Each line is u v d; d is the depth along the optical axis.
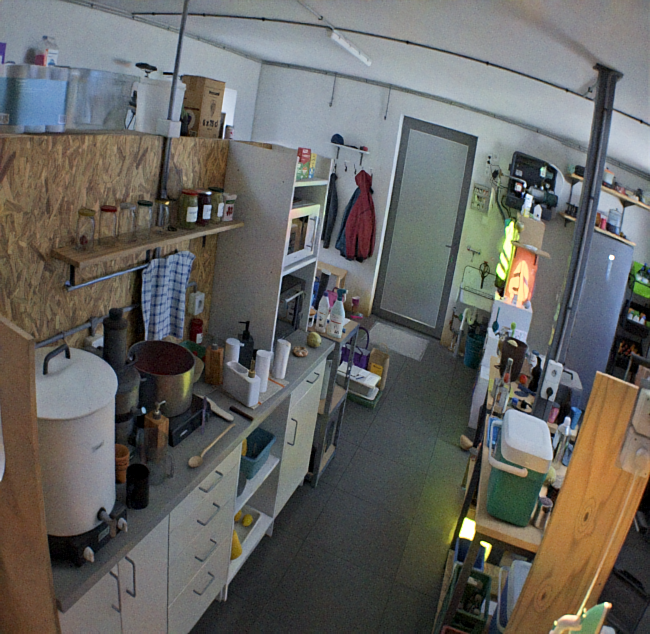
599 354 5.306
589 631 1.090
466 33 2.699
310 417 3.195
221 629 2.258
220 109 2.854
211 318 2.861
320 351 3.026
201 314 2.775
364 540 3.087
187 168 2.332
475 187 6.153
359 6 2.820
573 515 1.657
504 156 5.951
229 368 2.315
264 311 2.721
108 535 1.337
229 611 2.373
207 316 2.845
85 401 1.196
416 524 3.317
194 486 1.755
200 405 2.060
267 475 2.683
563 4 1.655
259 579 2.622
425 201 6.651
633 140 3.708
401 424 4.550
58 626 1.134
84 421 1.180
